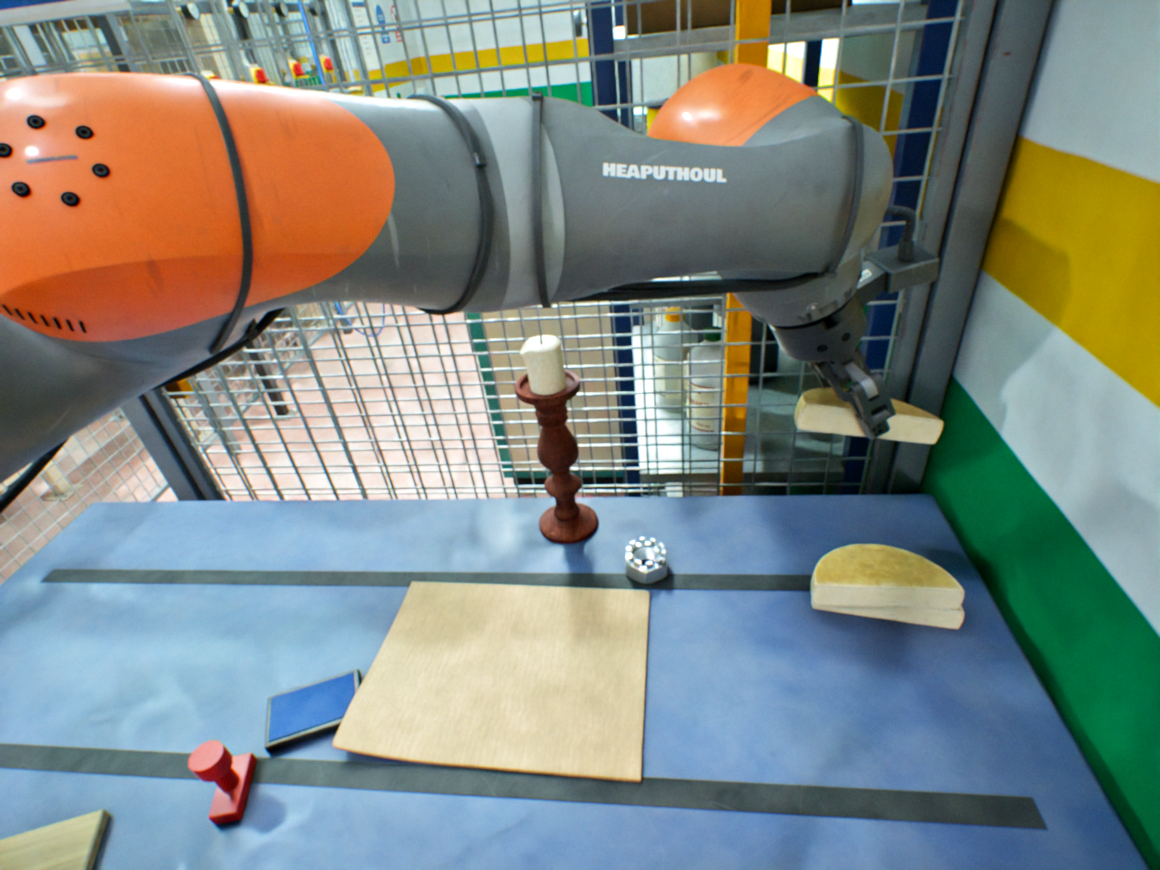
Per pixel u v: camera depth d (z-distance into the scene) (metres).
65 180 0.241
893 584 0.630
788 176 0.376
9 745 0.637
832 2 0.924
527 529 0.834
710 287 0.468
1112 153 0.509
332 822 0.544
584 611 0.705
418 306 0.378
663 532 0.804
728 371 0.875
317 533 0.869
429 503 0.900
